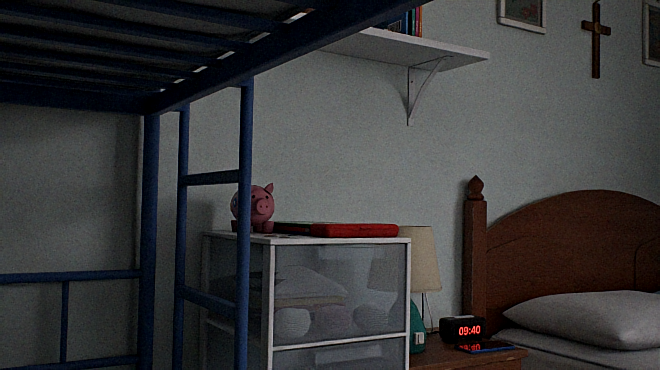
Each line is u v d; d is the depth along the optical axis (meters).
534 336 1.906
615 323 1.680
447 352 1.613
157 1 0.748
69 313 1.406
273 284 1.224
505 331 1.993
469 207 2.010
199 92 1.150
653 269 2.527
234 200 1.466
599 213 2.357
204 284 1.534
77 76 1.170
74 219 1.415
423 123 1.969
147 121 1.452
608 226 2.385
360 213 1.834
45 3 0.799
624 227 2.439
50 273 1.341
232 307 1.105
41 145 1.382
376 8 0.664
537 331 1.932
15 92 1.307
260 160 1.665
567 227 2.256
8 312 1.341
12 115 1.353
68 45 0.940
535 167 2.244
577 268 2.281
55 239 1.393
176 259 1.397
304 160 1.737
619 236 2.420
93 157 1.440
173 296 1.533
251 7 0.801
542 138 2.267
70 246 1.410
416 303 1.939
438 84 2.006
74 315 1.411
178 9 0.762
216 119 1.602
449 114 2.029
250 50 0.950
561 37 2.336
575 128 2.368
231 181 1.129
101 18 0.834
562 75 2.334
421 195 1.959
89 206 1.433
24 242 1.360
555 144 2.305
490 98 2.130
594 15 2.428
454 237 2.029
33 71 1.132
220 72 1.058
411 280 1.555
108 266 1.453
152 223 1.447
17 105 1.358
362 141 1.843
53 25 0.900
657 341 1.714
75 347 1.411
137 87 1.405
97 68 1.171
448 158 2.022
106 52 1.051
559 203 2.236
